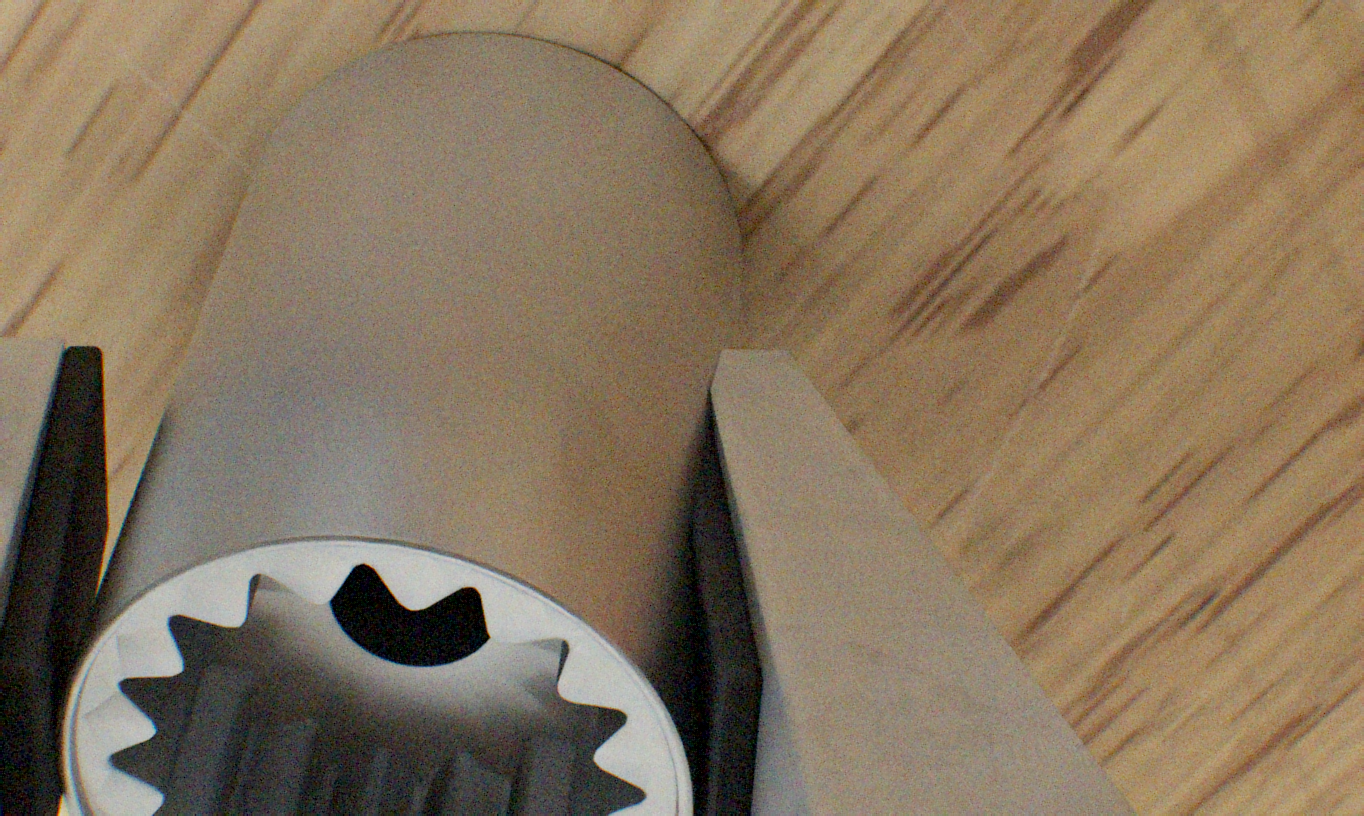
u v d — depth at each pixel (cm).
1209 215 16.7
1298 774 19.1
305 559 12.6
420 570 12.6
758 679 12.8
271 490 12.8
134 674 13.1
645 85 16.4
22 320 17.6
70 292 17.5
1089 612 18.4
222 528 12.7
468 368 13.5
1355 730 18.8
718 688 12.8
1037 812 11.4
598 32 16.3
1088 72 16.2
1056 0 15.9
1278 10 15.9
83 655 12.9
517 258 14.4
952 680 12.4
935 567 13.3
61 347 15.1
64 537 13.5
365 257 14.3
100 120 16.8
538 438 13.3
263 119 16.7
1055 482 17.8
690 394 14.7
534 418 13.4
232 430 13.4
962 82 16.3
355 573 14.9
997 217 16.8
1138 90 16.2
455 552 12.4
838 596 13.0
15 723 12.6
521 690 14.7
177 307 17.5
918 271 17.0
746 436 14.6
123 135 16.8
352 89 16.1
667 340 14.8
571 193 15.1
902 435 17.7
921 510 18.0
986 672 12.5
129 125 16.8
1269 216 16.6
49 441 14.3
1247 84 16.2
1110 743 19.0
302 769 14.7
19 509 13.4
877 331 17.3
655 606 13.2
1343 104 16.2
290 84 16.6
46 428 14.4
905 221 16.8
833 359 17.4
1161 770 19.1
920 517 18.0
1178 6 15.9
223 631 14.6
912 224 16.8
